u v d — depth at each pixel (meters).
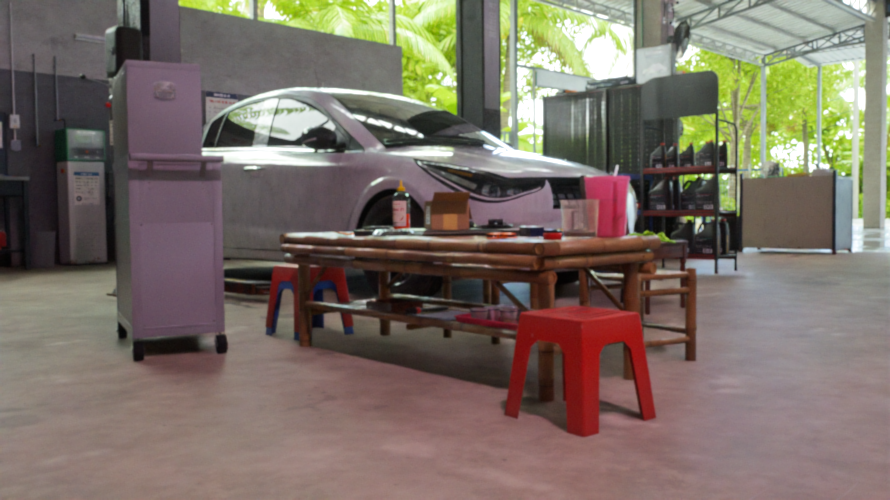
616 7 16.512
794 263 7.564
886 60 19.477
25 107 8.370
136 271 2.930
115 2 9.012
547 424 2.012
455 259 2.408
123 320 3.233
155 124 2.951
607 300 4.699
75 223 8.323
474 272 2.391
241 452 1.805
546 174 4.544
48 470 1.693
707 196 6.572
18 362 2.931
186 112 3.000
